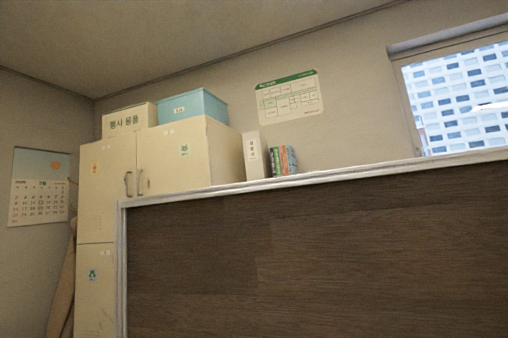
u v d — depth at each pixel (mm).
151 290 844
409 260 601
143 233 893
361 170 649
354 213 660
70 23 1352
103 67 1778
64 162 1918
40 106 1838
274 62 1692
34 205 1687
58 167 1871
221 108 1565
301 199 715
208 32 1541
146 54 1687
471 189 580
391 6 1477
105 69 1804
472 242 565
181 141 1260
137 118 1529
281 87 1643
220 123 1387
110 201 1364
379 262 623
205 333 753
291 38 1670
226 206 794
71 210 1914
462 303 555
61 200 1851
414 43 1460
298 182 696
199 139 1224
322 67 1568
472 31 1405
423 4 1419
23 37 1414
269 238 730
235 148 1526
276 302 695
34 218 1674
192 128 1249
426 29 1393
